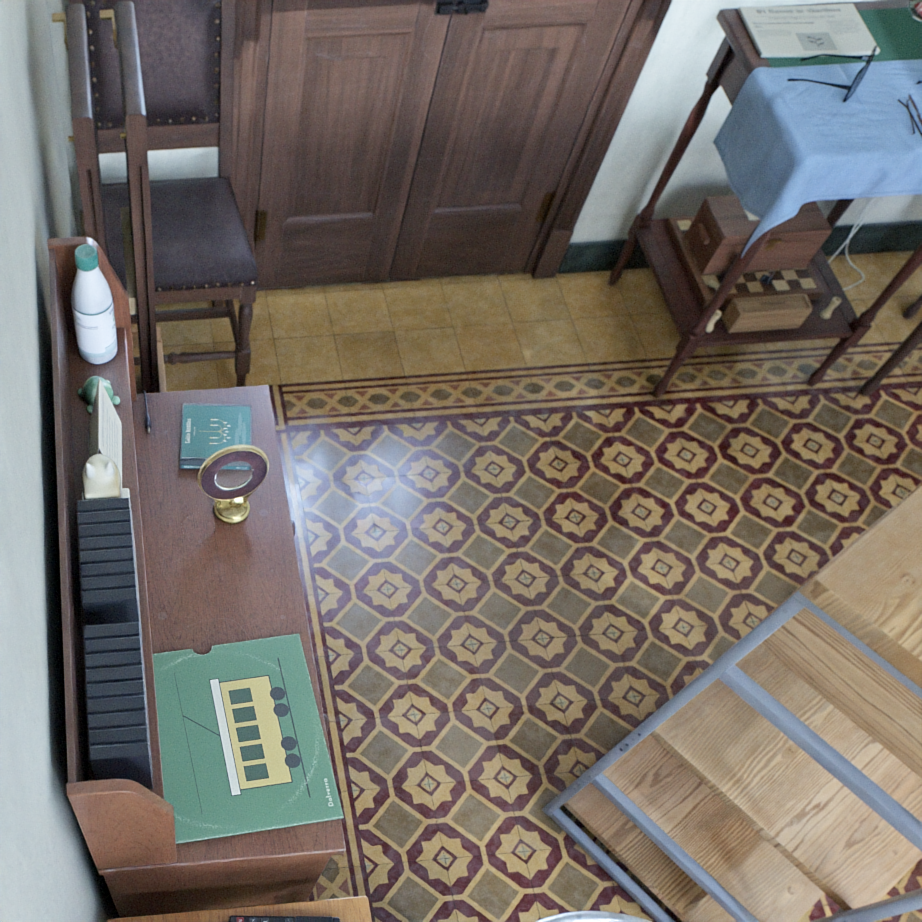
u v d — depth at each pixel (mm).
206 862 1181
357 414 2537
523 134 2359
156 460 1452
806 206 2386
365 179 2438
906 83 1977
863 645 1154
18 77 1209
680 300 2438
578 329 2669
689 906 1900
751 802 1558
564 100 2283
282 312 2699
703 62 2227
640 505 2406
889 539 1163
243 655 1300
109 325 1273
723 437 2501
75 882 1075
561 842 2025
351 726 2142
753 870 1735
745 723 1619
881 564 1147
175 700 1270
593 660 2214
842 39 2032
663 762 1827
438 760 2106
